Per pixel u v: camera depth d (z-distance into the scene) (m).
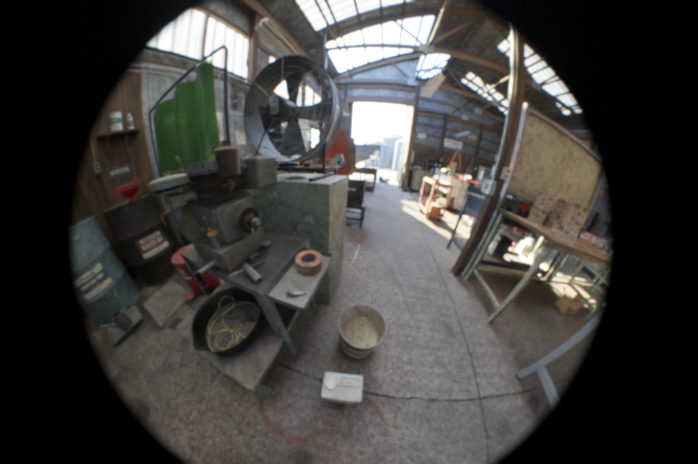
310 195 0.694
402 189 5.677
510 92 0.523
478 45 2.034
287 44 1.234
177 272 1.144
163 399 0.301
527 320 0.783
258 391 0.394
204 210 0.404
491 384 0.482
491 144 5.883
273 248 0.626
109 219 0.509
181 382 0.426
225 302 0.668
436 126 6.531
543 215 0.608
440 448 0.286
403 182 6.055
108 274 0.478
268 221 0.846
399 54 3.470
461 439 0.291
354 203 2.183
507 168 0.759
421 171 5.198
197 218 0.448
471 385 0.518
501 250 1.384
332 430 0.417
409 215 3.054
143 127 0.719
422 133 6.968
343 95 4.989
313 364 0.705
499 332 0.770
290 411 0.475
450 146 6.808
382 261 1.607
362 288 1.257
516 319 0.826
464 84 4.412
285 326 0.633
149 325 0.611
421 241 2.056
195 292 0.950
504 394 0.400
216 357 0.438
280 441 0.346
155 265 0.910
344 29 2.238
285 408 0.484
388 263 1.579
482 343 0.732
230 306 0.673
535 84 1.352
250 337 0.501
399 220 2.741
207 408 0.376
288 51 1.394
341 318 0.760
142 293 0.806
